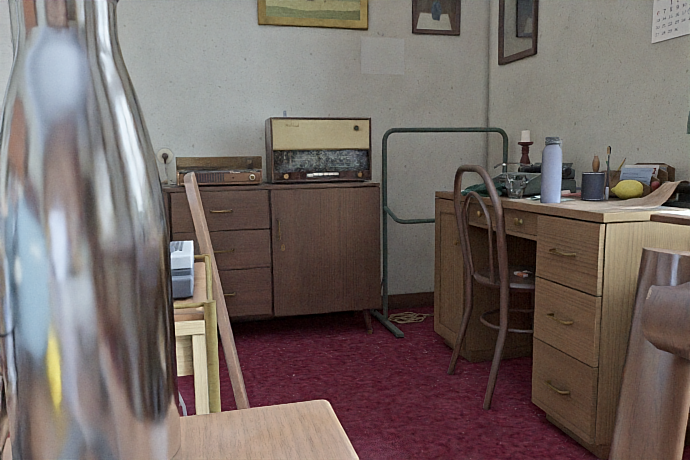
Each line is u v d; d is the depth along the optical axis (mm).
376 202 2760
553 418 1894
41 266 210
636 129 2226
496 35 3223
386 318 3037
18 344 217
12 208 211
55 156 209
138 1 2807
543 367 1846
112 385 223
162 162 2926
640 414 221
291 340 2812
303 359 2543
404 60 3192
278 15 2983
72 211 210
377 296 2825
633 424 222
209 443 319
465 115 3329
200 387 1306
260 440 322
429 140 3292
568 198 2079
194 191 1256
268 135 2752
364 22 3090
